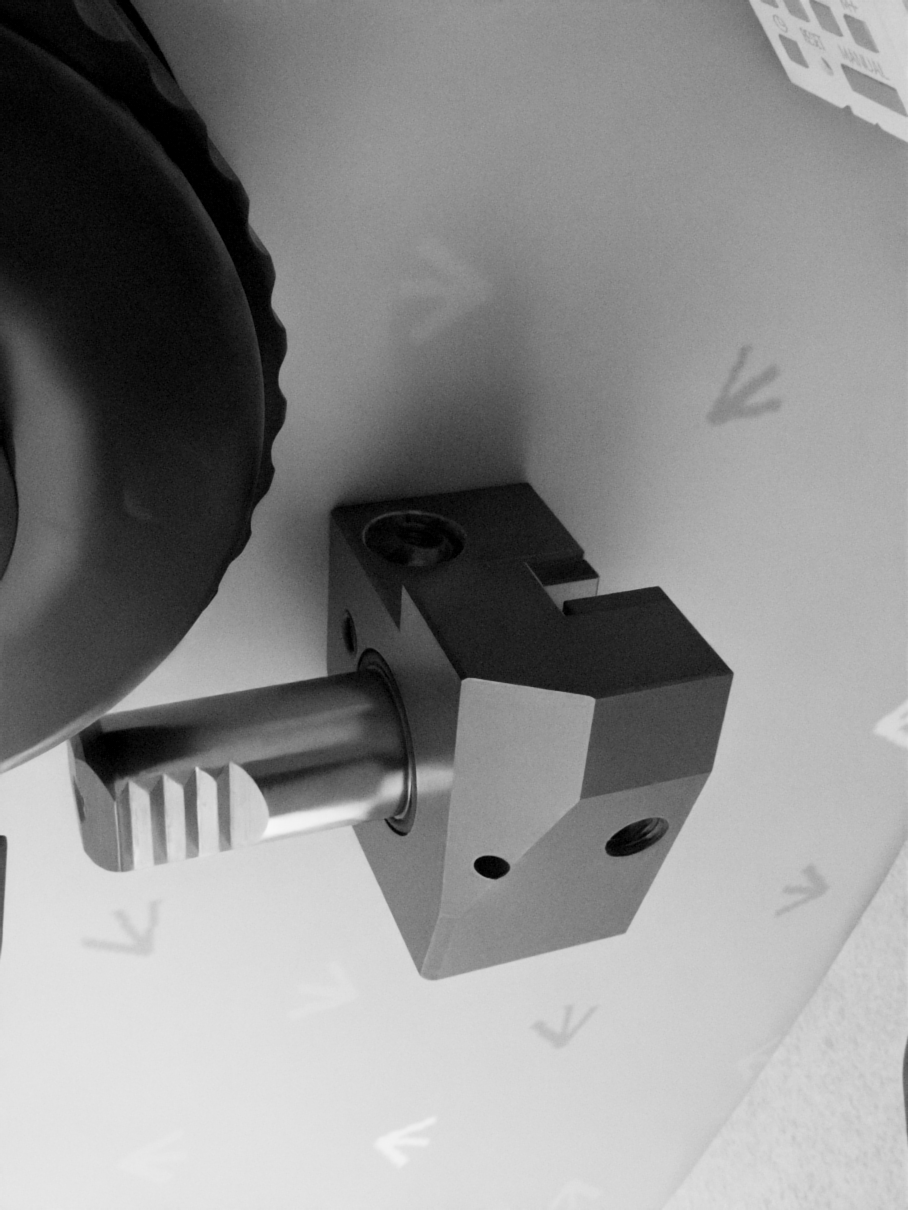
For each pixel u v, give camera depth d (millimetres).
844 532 242
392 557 194
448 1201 314
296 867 240
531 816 170
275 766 178
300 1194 293
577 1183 329
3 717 138
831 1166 415
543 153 184
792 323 214
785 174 199
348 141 174
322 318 186
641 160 190
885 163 204
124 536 132
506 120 180
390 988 266
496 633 167
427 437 202
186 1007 249
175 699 212
